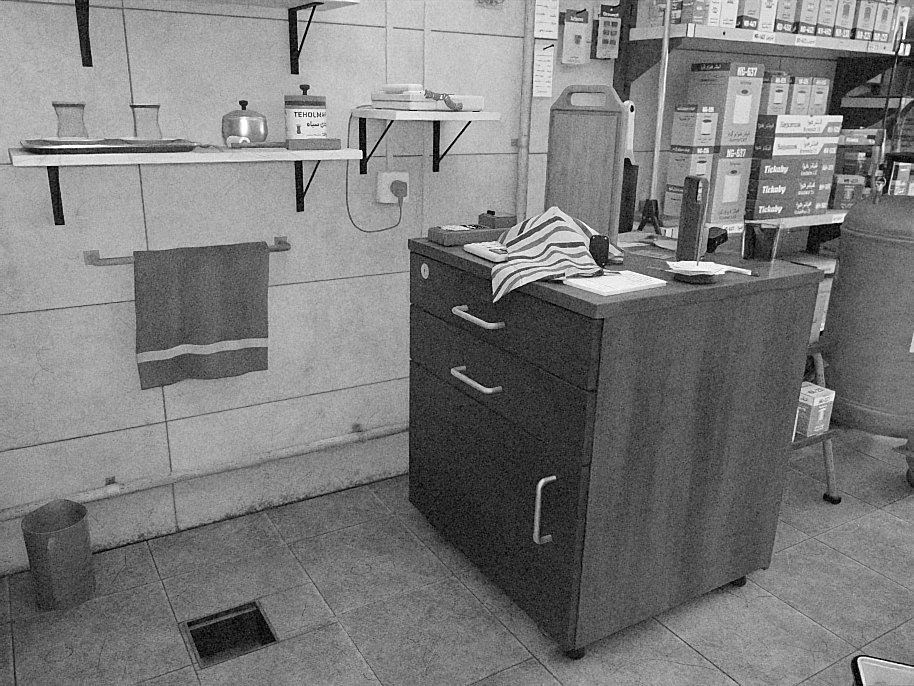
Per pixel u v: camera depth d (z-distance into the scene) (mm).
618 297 1205
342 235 1822
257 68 1616
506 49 1913
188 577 1646
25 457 1590
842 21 2203
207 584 1624
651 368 1270
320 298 1837
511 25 1902
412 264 1671
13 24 1376
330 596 1593
